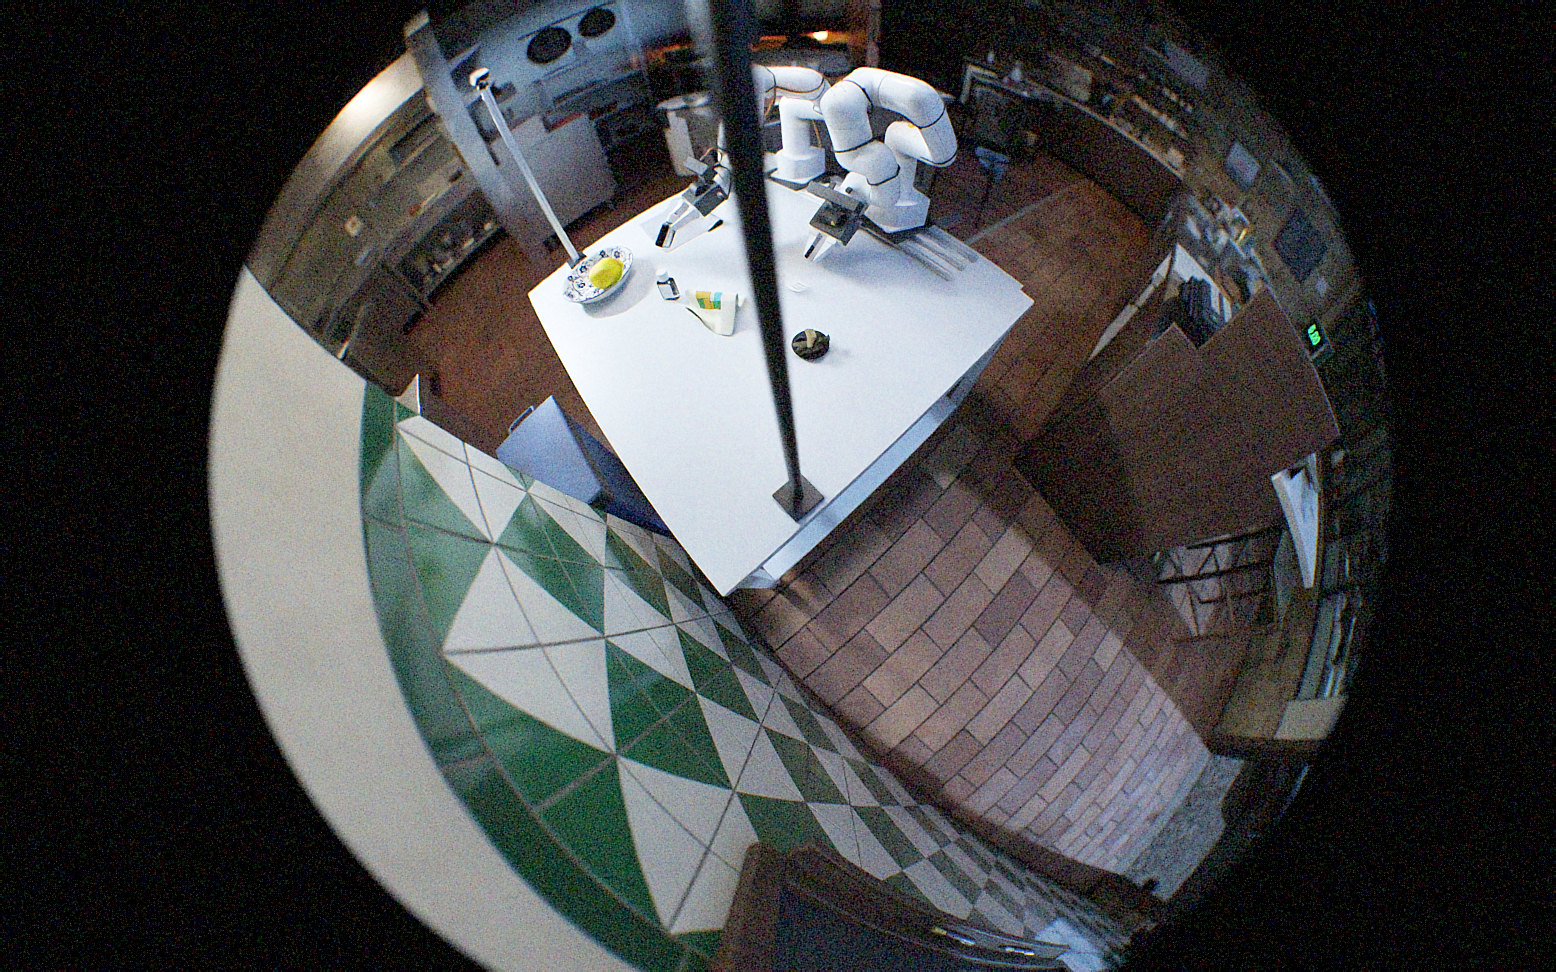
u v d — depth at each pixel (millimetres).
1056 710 1035
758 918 128
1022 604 1204
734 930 106
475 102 1067
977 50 2199
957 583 1250
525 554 365
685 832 212
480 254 2273
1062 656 1116
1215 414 484
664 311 741
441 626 171
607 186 1960
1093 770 888
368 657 85
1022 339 1614
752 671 822
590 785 185
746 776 385
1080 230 2046
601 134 2327
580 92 1770
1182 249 761
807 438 626
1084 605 1175
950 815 894
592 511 696
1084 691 1045
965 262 749
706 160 2193
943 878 377
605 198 2033
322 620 58
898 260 775
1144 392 671
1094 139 1999
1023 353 1588
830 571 1286
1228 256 675
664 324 727
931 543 1305
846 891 213
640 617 546
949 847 571
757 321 192
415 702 101
